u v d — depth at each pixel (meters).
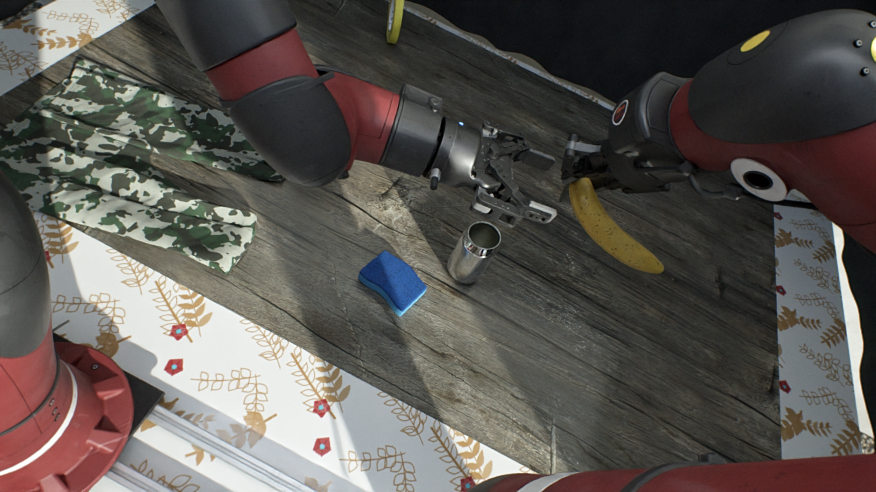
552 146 1.104
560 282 0.901
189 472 0.608
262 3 0.341
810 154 0.311
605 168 0.525
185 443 0.624
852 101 0.282
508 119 1.119
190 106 0.894
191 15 0.334
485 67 1.206
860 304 1.048
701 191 0.392
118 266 0.727
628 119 0.410
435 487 0.665
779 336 0.956
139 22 1.011
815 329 0.989
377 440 0.680
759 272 1.039
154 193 0.791
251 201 0.841
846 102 0.282
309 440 0.660
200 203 0.788
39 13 0.962
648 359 0.855
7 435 0.424
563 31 1.175
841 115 0.286
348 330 0.756
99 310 0.687
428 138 0.526
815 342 0.970
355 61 1.104
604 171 0.525
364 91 0.510
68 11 0.983
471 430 0.717
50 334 0.412
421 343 0.772
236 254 0.764
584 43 1.171
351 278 0.805
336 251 0.826
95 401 0.573
